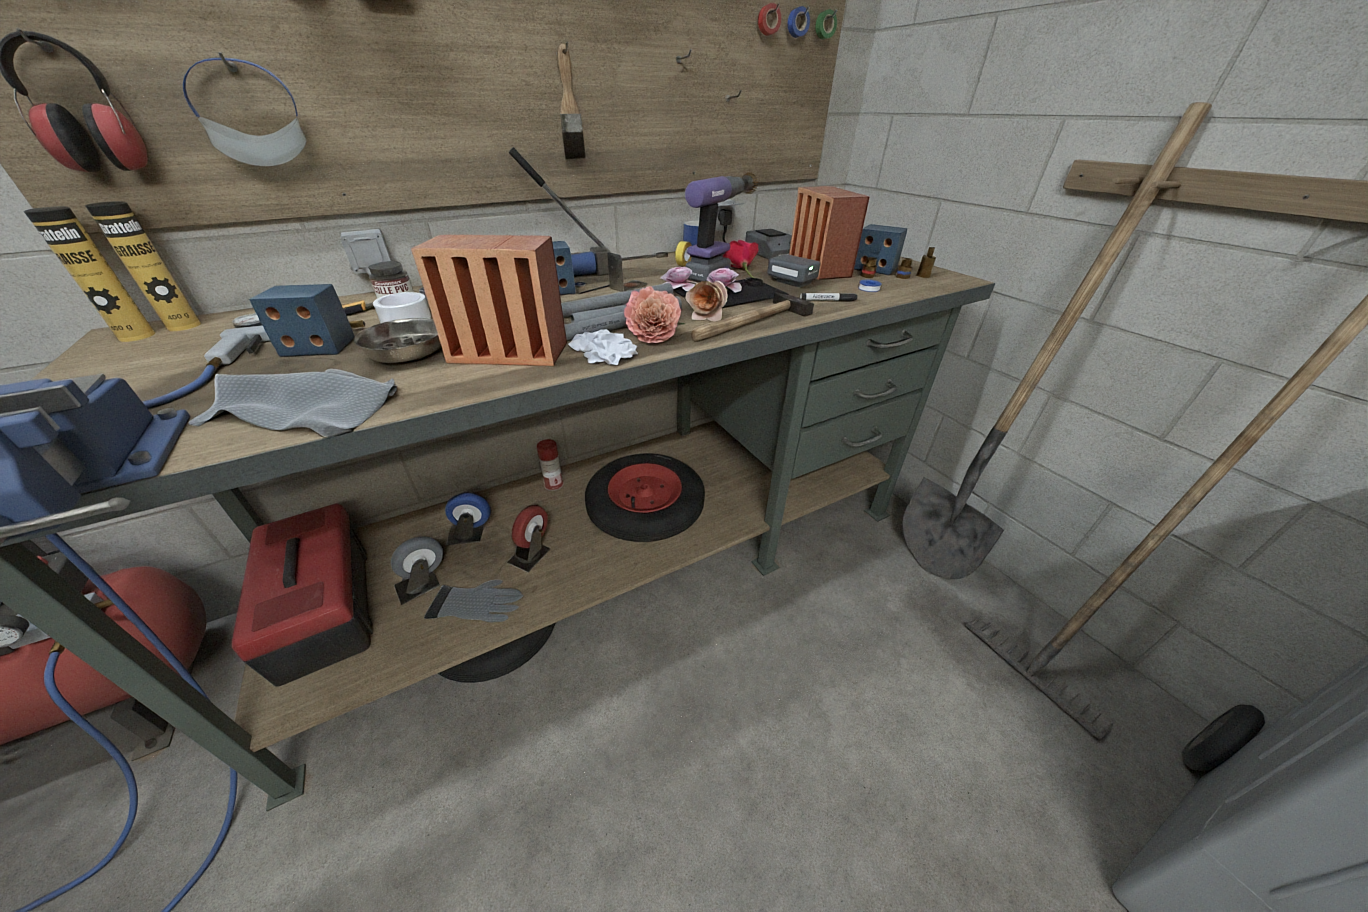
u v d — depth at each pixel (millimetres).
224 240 1015
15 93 757
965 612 1467
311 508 1404
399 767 1122
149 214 930
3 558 608
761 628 1421
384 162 1056
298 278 1108
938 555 1553
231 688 1273
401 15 951
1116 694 1263
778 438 1306
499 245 752
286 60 910
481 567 1347
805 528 1758
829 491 1615
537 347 862
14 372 969
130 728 1126
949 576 1525
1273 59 847
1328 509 936
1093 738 1175
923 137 1420
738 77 1319
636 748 1155
